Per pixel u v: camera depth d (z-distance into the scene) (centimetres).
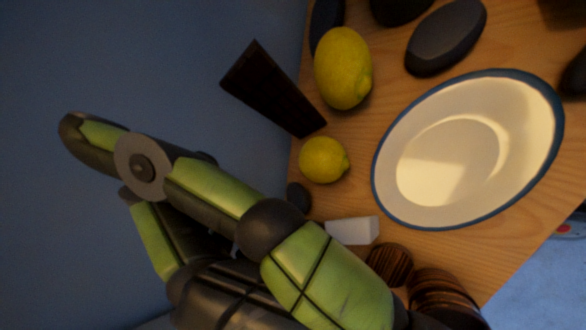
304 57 26.3
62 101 12.5
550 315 82.3
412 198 23.6
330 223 21.9
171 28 15.5
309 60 26.0
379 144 22.7
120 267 19.0
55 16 11.1
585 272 72.7
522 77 15.3
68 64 12.1
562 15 14.4
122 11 13.1
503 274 21.2
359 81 19.4
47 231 14.0
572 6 14.1
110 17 12.8
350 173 27.7
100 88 13.6
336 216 31.3
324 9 21.2
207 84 19.3
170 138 18.4
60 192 13.8
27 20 10.5
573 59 14.7
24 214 12.9
